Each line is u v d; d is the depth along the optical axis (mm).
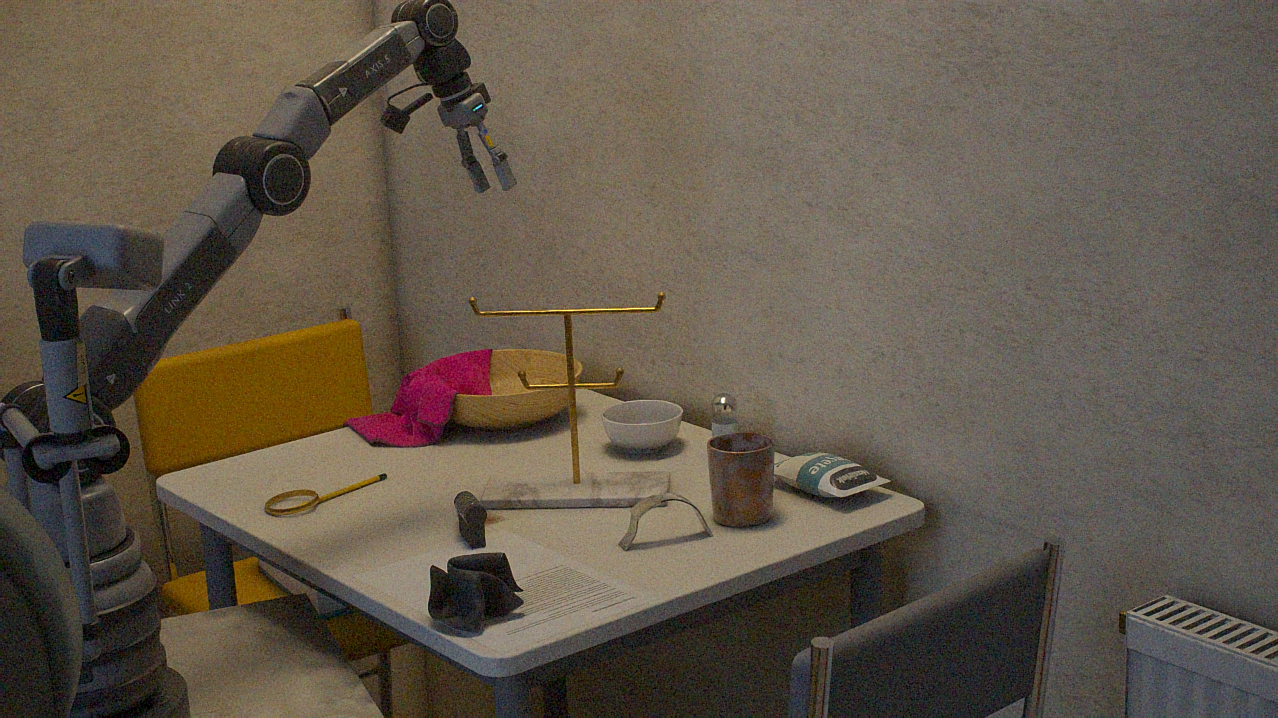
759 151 2607
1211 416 2132
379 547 2402
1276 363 2054
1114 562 2279
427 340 3355
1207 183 2074
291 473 2676
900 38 2370
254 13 3147
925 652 2009
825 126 2501
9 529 251
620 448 2714
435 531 2445
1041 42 2206
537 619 2175
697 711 2972
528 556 2352
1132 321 2188
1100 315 2221
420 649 3583
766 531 2396
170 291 2110
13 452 1822
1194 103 2067
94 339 2064
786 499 2497
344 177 3303
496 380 2937
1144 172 2134
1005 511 2396
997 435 2381
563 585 2263
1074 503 2308
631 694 3099
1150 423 2198
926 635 2001
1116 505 2260
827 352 2584
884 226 2456
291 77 3208
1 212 2956
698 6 2642
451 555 2366
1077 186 2209
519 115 3012
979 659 2079
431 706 3607
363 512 2520
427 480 2625
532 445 2743
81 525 1862
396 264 3383
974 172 2323
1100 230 2196
